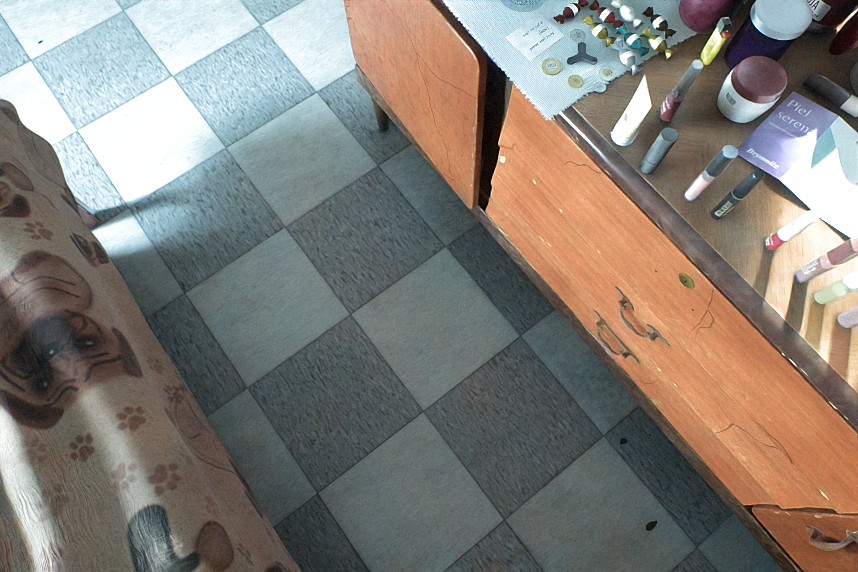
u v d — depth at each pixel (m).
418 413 1.343
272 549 0.958
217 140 1.576
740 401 0.840
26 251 0.955
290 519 1.270
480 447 1.318
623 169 0.718
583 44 0.768
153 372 1.049
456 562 1.242
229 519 0.918
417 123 1.220
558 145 0.845
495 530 1.262
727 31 0.719
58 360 0.889
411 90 1.138
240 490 0.997
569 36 0.776
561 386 1.363
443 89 0.996
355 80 1.639
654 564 1.241
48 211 1.050
